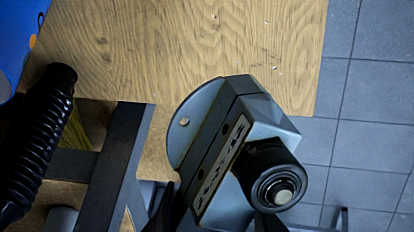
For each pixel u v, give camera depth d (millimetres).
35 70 571
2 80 449
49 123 509
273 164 236
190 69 530
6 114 782
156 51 519
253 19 468
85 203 556
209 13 471
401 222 2372
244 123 256
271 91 535
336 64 1711
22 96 786
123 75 554
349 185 2218
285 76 516
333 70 1733
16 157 474
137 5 478
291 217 2496
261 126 250
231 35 487
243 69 518
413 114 1829
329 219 2453
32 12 429
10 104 799
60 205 624
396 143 1962
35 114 504
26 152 480
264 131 252
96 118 932
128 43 516
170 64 529
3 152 485
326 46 1659
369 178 2157
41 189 601
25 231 697
